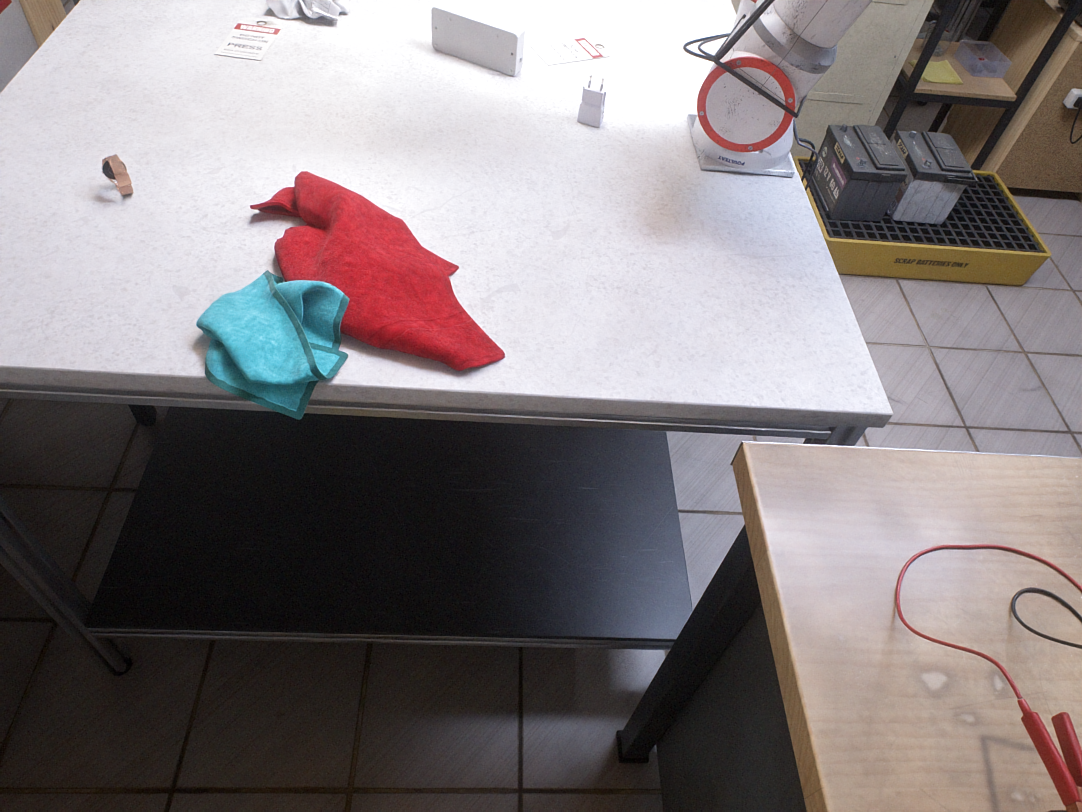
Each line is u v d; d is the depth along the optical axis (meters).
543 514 1.476
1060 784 0.469
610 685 1.509
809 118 2.600
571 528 1.462
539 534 1.446
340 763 1.370
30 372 0.759
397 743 1.401
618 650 1.557
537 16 1.370
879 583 0.686
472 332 0.842
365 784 1.353
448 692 1.469
